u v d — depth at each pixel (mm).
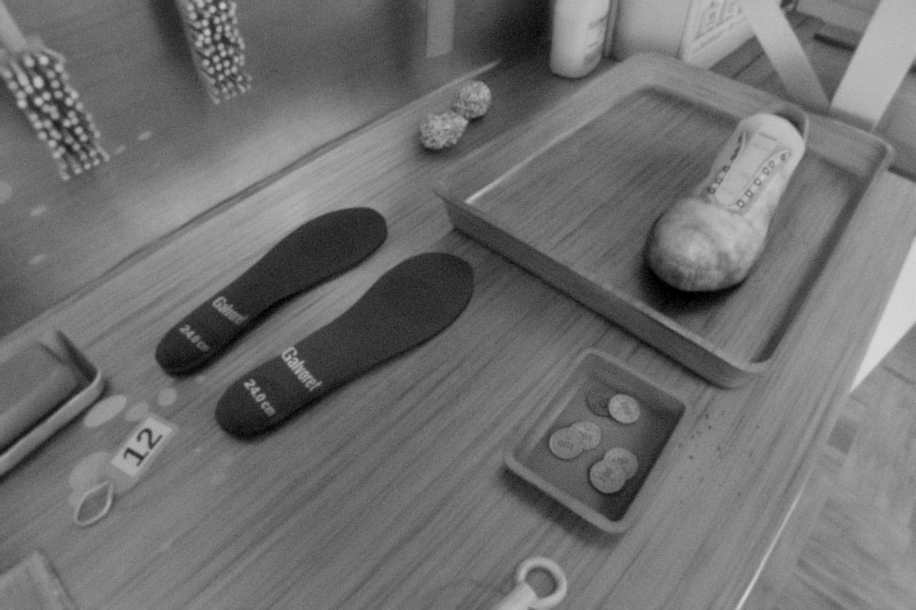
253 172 552
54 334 414
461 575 317
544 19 781
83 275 463
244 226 522
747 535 329
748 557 320
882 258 495
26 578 301
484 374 411
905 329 712
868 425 1323
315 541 329
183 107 457
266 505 344
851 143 573
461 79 723
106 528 330
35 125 327
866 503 1188
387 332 432
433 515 341
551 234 507
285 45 500
